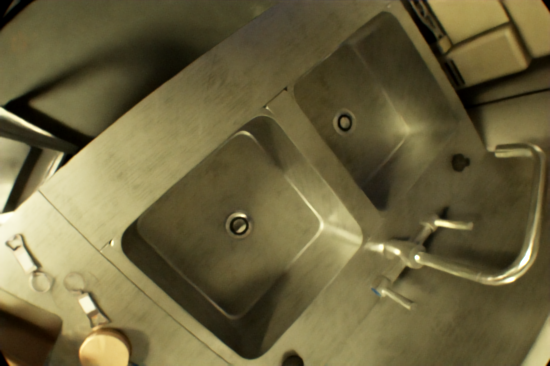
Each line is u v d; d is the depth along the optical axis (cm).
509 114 76.3
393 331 49.5
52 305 37.6
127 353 39.5
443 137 66.7
